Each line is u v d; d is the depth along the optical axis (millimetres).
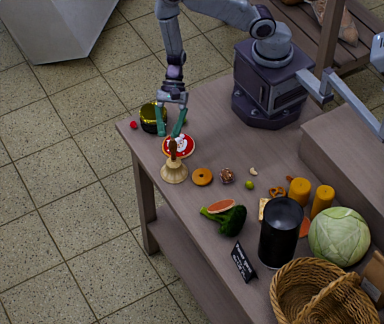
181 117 1827
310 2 3079
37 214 2720
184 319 2422
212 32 3439
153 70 3258
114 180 2830
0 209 2735
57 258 2587
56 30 3046
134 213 2723
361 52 2963
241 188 1871
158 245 2572
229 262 1720
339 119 1849
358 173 1728
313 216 1774
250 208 1827
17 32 3127
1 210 2732
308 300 1645
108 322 2414
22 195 2781
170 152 1819
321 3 3050
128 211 2729
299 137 1990
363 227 1623
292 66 1876
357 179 1715
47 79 3225
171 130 2009
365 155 1767
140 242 2634
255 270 1704
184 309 2448
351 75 3235
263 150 1958
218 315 2177
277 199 1616
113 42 3393
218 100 2088
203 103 2080
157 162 1931
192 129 2011
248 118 1990
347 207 1803
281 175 1899
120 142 2965
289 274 1622
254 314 1625
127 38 3412
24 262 2575
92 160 2900
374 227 1715
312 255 1731
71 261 2579
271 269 1706
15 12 3020
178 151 1936
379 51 1371
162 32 1710
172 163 1854
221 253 1737
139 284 2515
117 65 3283
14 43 3399
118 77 3229
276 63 1854
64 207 2742
